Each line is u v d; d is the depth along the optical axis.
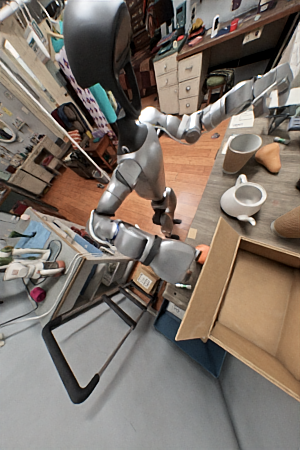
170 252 0.165
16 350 0.394
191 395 0.501
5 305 0.520
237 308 0.274
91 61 0.146
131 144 0.274
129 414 0.367
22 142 2.532
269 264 0.280
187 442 0.356
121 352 0.564
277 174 0.347
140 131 0.279
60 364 0.311
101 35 0.126
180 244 0.170
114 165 2.235
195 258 0.195
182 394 0.491
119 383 0.438
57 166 3.320
